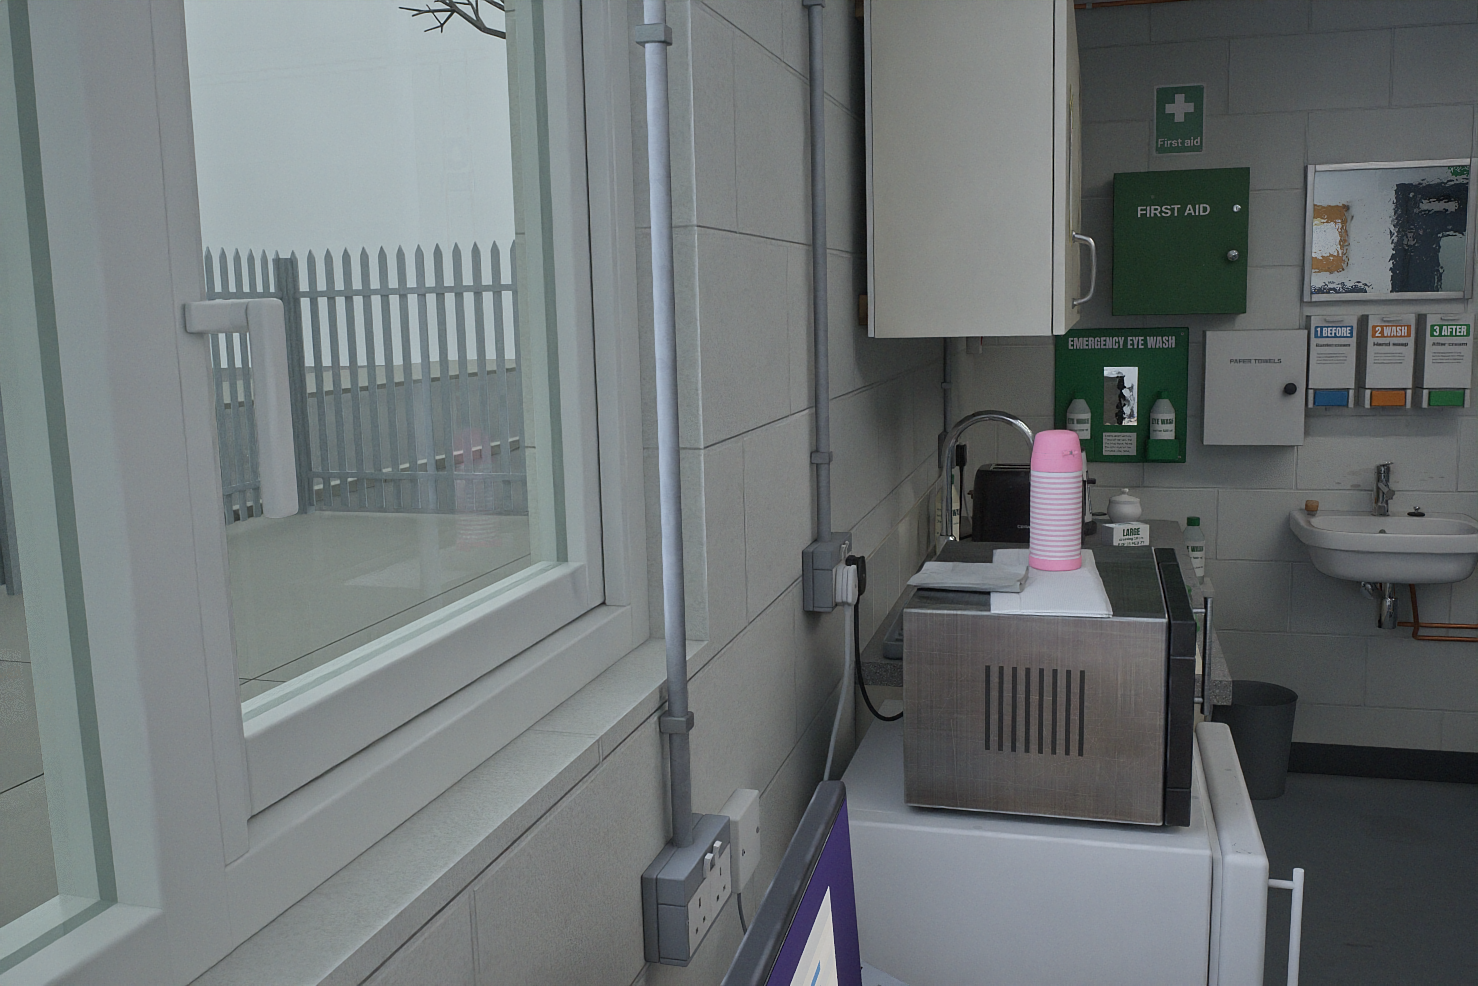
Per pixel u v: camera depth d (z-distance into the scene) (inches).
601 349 48.29
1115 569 68.02
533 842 35.71
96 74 22.90
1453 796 144.60
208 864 26.22
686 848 46.25
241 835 27.31
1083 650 58.60
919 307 78.27
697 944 45.27
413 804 34.26
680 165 49.03
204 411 26.00
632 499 50.06
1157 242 143.84
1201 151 146.41
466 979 31.94
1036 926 60.17
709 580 51.60
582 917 39.23
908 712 61.40
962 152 76.17
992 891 60.53
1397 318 139.18
